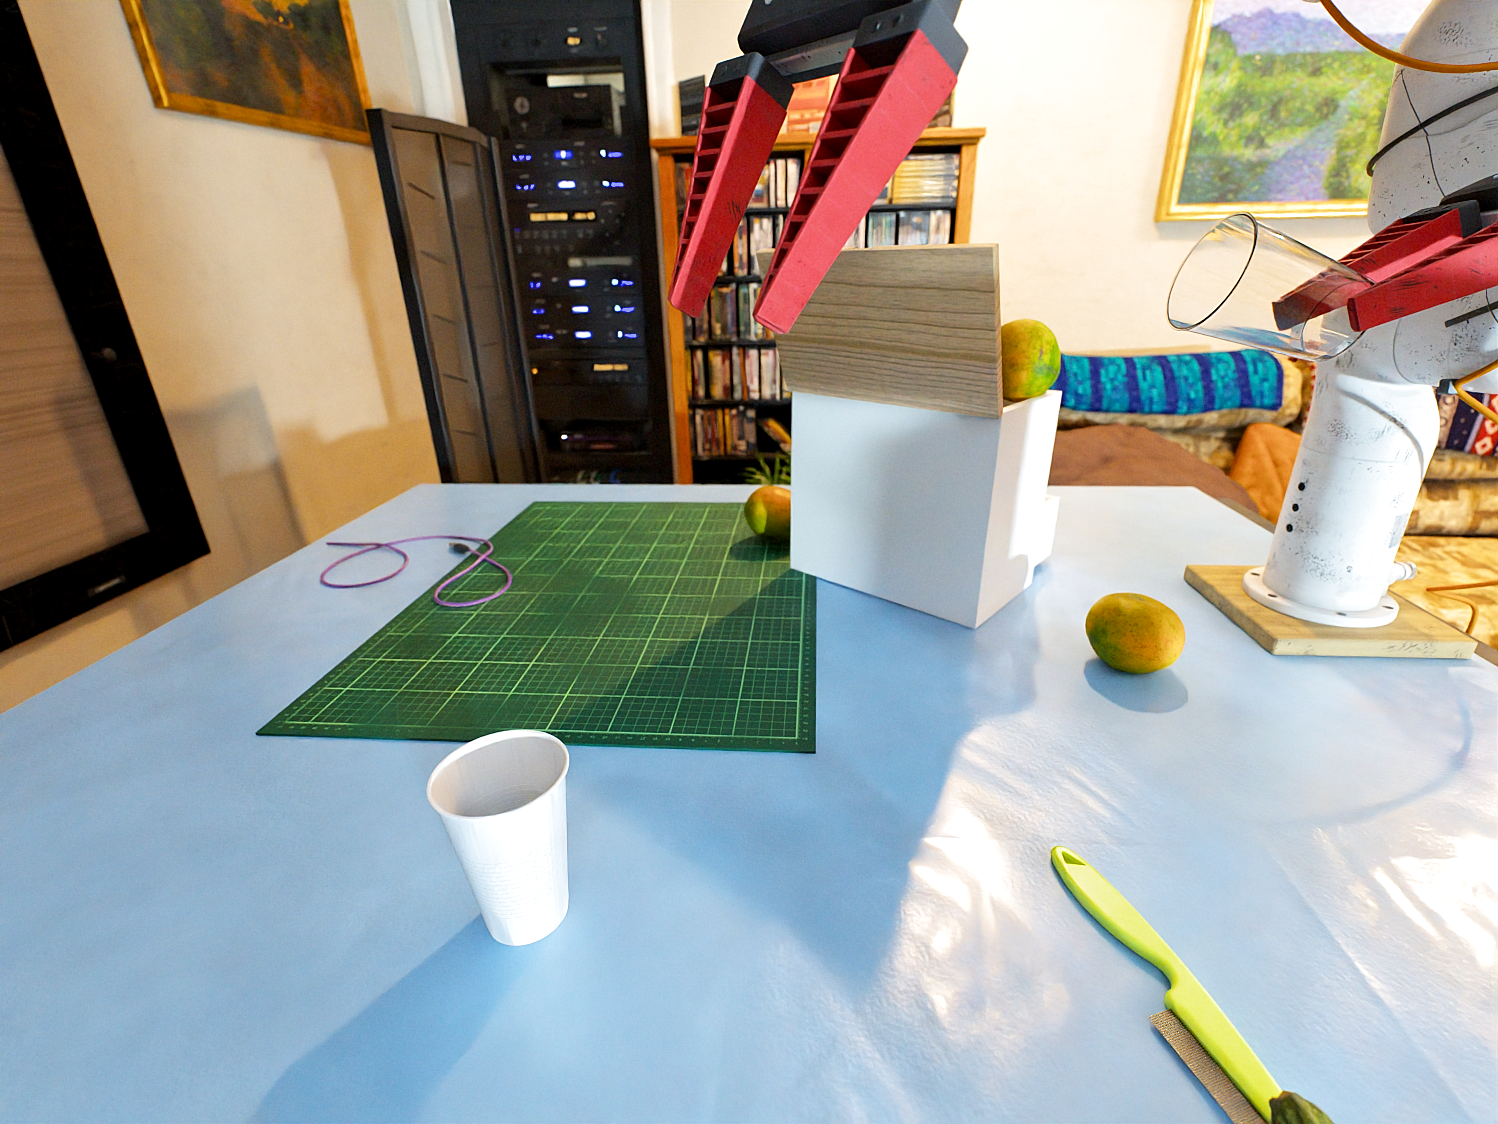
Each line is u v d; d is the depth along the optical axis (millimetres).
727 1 2079
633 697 598
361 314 2007
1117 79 2081
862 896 408
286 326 1725
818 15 306
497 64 2292
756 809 475
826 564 807
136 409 1305
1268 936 380
